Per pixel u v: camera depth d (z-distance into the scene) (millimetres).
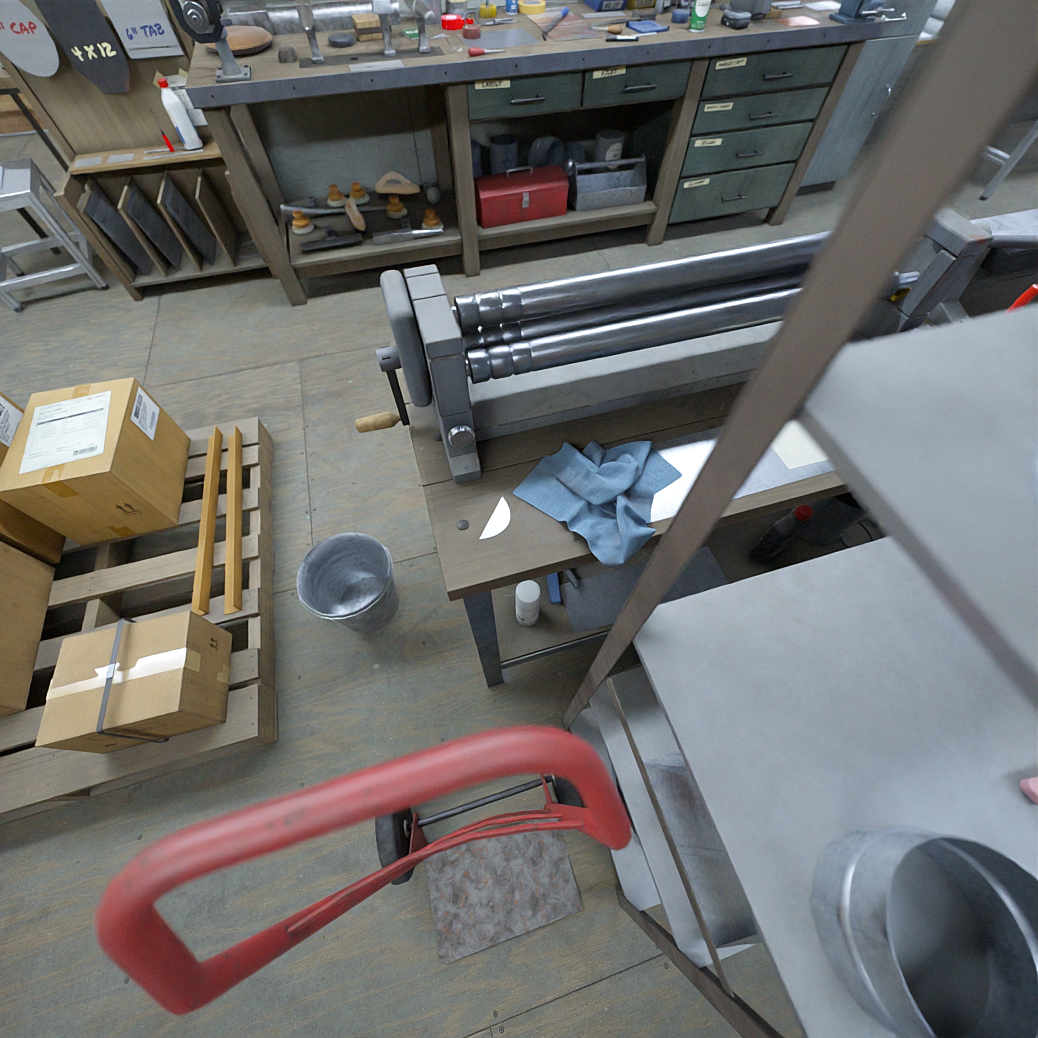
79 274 2558
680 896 731
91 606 1419
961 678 520
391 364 712
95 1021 1022
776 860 433
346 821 245
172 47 1947
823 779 468
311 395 2057
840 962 379
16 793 1143
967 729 492
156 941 270
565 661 1438
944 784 465
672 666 527
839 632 548
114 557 1540
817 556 1398
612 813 322
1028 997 360
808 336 204
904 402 219
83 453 1323
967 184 3115
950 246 731
